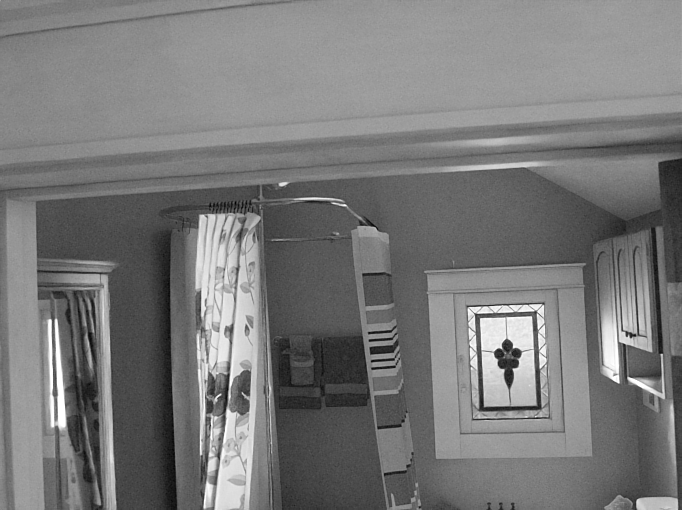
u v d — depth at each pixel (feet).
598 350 12.122
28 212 2.880
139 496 7.386
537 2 2.059
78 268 5.641
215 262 6.996
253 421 6.946
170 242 8.664
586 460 12.064
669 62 1.991
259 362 11.253
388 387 9.041
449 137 2.154
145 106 2.241
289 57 2.172
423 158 2.424
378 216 12.847
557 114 2.022
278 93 2.172
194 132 2.210
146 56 2.249
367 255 9.214
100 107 2.267
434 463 12.477
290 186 13.137
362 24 2.140
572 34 2.039
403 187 12.799
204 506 6.780
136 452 7.384
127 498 7.104
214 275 6.989
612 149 2.327
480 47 2.080
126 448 7.157
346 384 12.500
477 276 12.444
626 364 10.242
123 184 2.599
